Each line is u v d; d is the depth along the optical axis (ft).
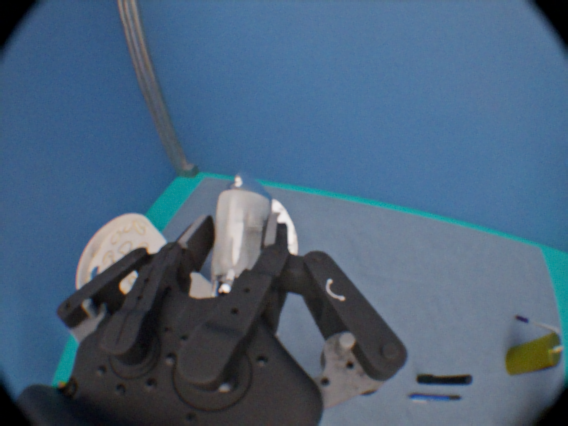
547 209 0.853
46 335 0.635
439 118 0.972
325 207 1.674
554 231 0.903
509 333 0.720
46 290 0.725
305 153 1.572
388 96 1.018
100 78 0.879
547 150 0.596
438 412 0.568
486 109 0.752
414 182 1.412
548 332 0.524
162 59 1.158
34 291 0.617
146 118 1.478
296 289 0.283
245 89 1.274
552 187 0.712
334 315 0.193
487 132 0.850
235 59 1.101
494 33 0.387
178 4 0.775
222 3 0.778
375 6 0.623
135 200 1.602
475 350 0.752
